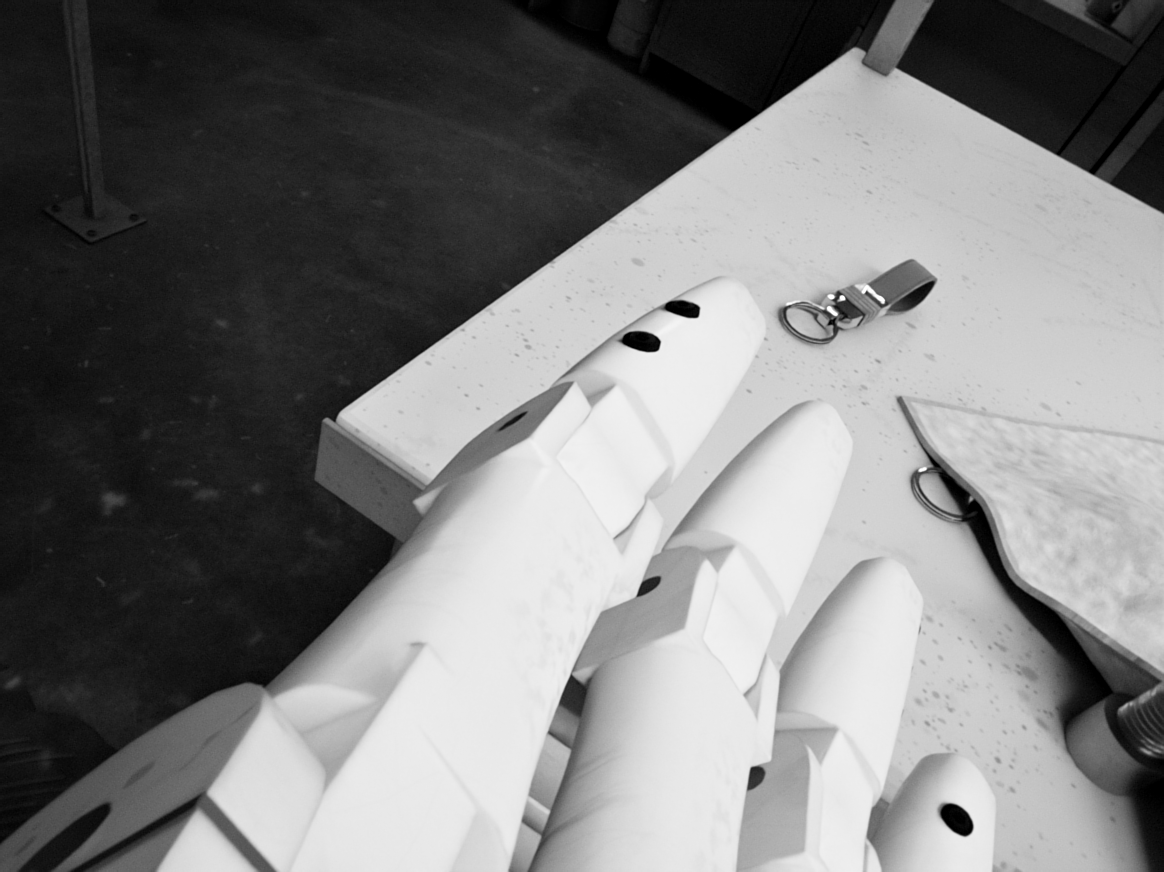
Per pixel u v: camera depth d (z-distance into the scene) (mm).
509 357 351
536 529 52
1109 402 497
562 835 52
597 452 66
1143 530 365
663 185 504
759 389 392
